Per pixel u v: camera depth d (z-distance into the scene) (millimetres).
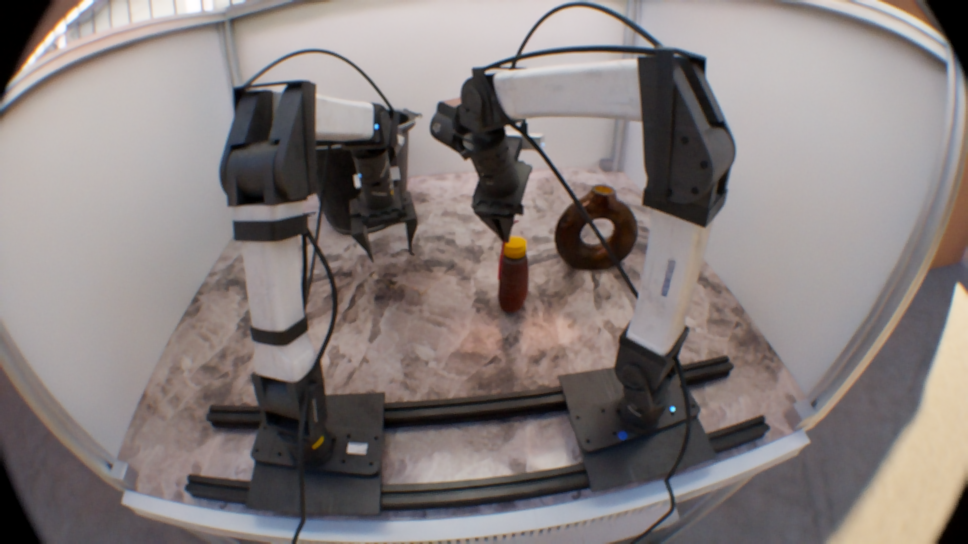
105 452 387
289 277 384
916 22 161
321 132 411
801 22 422
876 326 365
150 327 619
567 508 456
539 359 661
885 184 349
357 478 453
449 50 1025
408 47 1003
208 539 598
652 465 458
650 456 469
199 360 642
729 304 754
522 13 973
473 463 512
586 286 812
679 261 344
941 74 170
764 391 570
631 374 439
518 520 446
